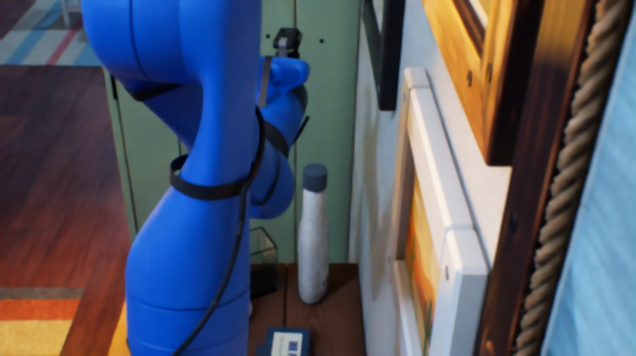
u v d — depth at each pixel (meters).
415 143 0.545
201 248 0.487
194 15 0.434
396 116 0.803
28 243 2.685
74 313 2.379
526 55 0.305
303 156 1.486
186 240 0.484
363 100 1.245
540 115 0.258
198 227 0.482
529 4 0.293
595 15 0.220
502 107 0.318
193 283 0.493
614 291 0.222
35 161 3.157
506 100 0.316
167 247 0.488
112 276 2.536
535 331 0.282
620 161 0.218
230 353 0.527
